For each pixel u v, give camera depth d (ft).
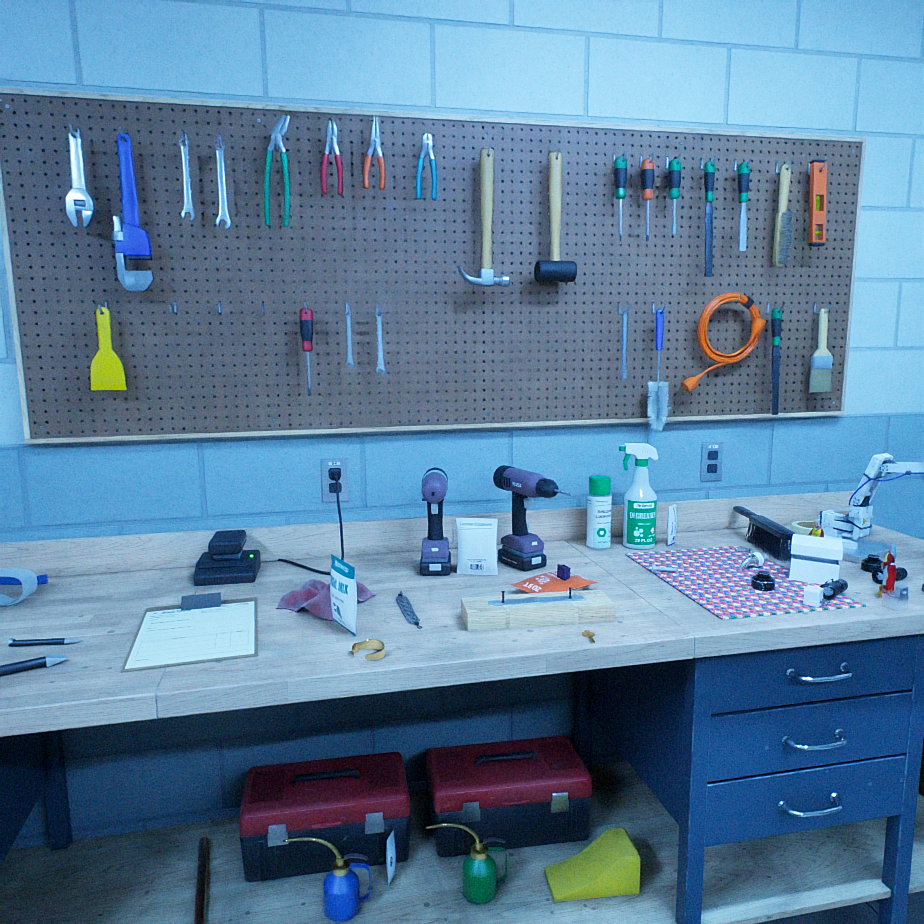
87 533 5.999
